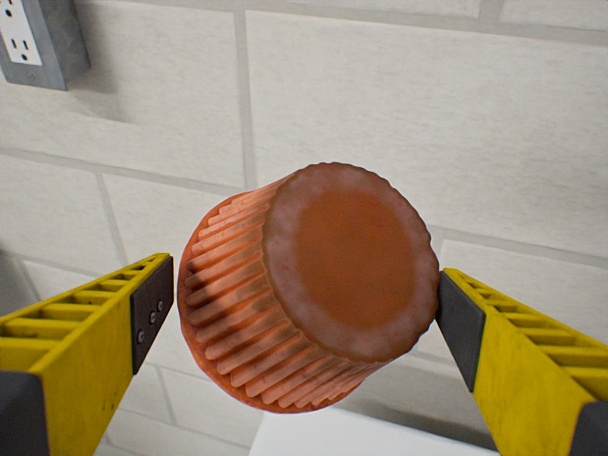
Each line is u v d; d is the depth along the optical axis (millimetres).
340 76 422
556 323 101
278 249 117
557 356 87
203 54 449
